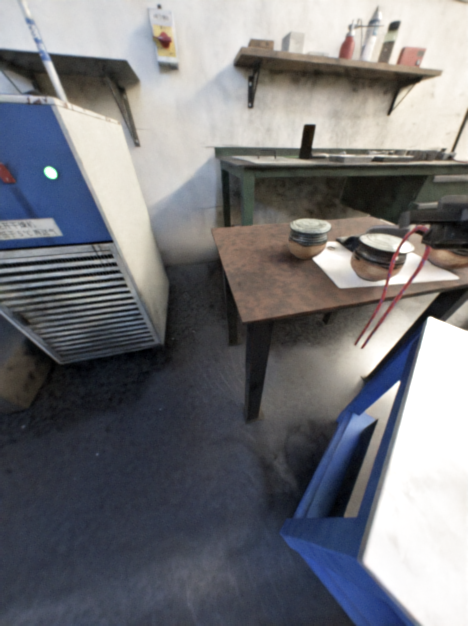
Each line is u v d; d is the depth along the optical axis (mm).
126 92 1036
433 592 152
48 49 897
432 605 148
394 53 1195
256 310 359
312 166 809
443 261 463
